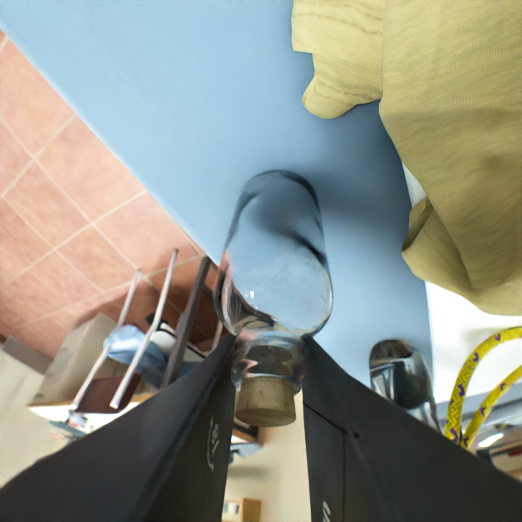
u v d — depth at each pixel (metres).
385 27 0.064
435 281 0.119
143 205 1.223
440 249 0.111
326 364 0.064
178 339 1.048
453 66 0.061
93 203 1.241
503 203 0.083
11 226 1.407
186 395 0.051
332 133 0.109
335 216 0.137
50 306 1.960
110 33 0.088
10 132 1.004
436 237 0.111
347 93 0.086
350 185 0.124
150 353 1.232
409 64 0.066
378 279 0.163
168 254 1.419
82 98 0.107
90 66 0.098
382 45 0.072
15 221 1.376
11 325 2.357
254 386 0.063
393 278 0.161
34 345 2.592
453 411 0.145
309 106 0.099
